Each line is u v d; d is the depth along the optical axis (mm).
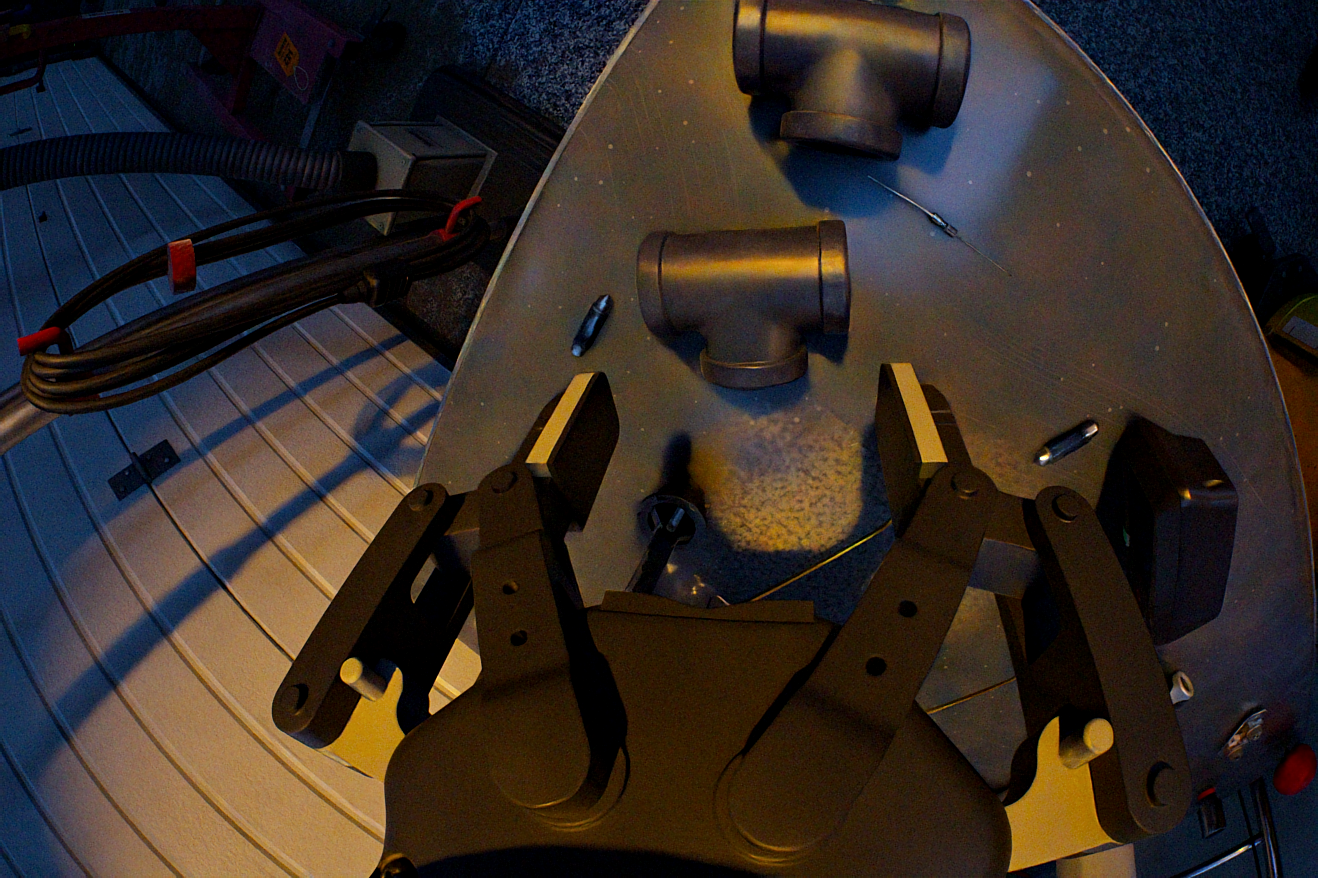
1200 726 185
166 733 272
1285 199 259
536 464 99
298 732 54
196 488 469
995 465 175
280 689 60
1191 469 105
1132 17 279
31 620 207
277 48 543
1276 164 245
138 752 235
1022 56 102
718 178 161
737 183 160
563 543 105
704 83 146
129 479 401
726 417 208
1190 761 202
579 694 53
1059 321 140
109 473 383
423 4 582
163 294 592
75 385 149
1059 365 148
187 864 192
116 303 509
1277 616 129
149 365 193
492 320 226
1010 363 155
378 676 67
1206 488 96
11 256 338
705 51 140
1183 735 195
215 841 233
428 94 613
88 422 388
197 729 301
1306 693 125
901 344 168
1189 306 112
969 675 231
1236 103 246
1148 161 99
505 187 660
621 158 169
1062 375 149
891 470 99
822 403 190
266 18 513
